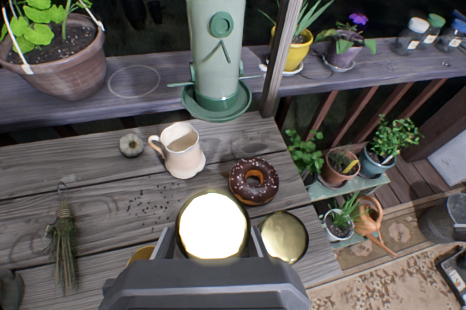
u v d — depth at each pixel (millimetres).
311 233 416
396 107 3223
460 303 1049
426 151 1444
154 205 423
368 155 841
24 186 422
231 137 528
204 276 120
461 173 1382
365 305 1040
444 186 1460
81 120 558
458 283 1105
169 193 439
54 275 345
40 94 560
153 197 431
